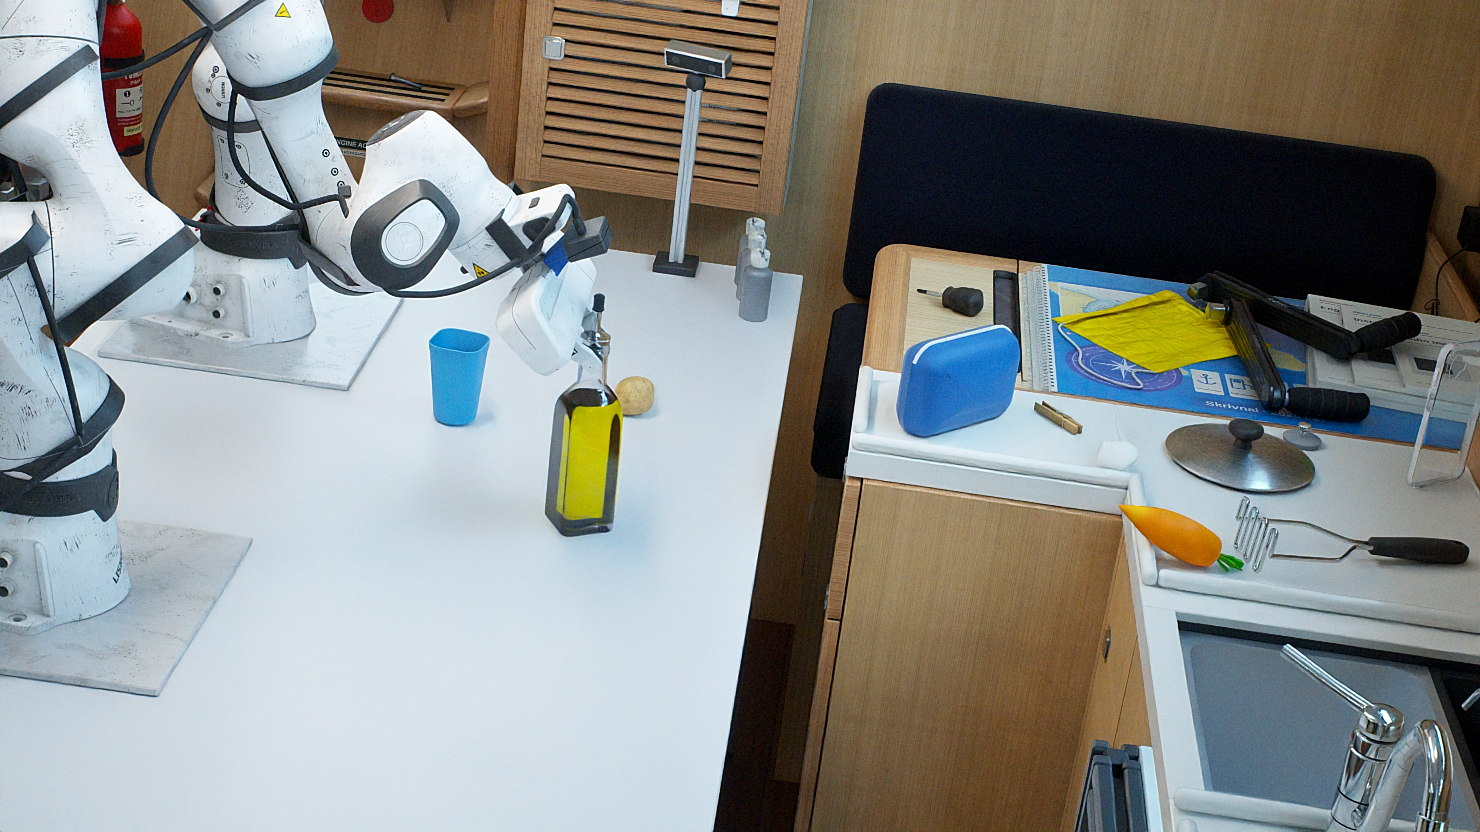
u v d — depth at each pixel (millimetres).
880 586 2429
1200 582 2157
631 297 2998
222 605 2143
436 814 1871
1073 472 2360
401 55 4849
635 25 3304
